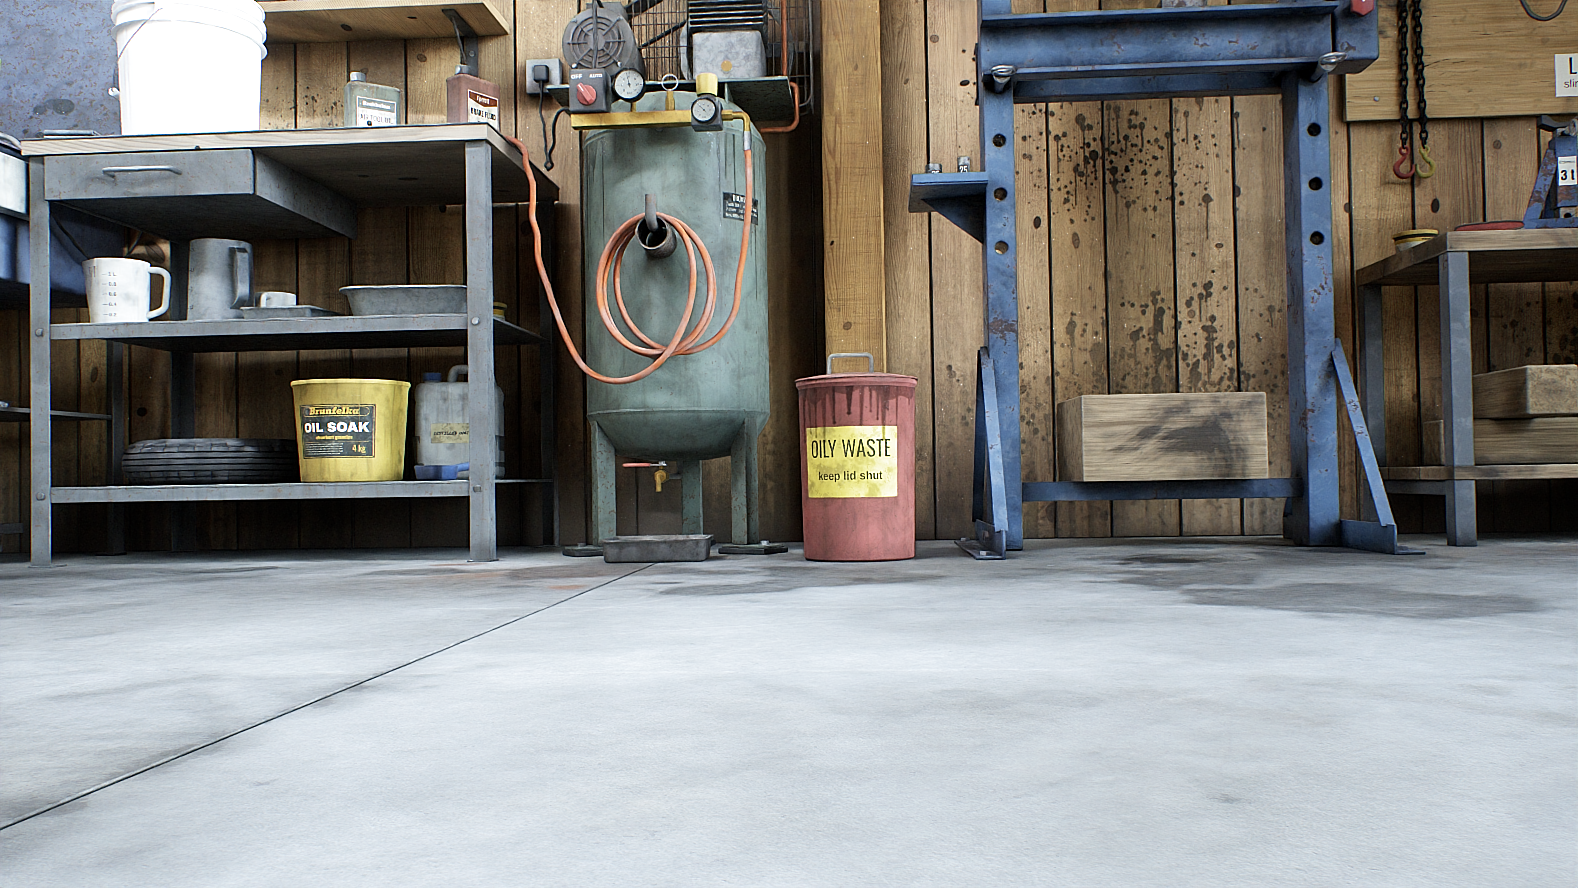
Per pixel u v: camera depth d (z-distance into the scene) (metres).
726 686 0.933
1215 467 2.401
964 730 0.758
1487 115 2.892
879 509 2.260
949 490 2.978
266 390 3.094
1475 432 2.643
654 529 3.022
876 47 2.870
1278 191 2.941
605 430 2.601
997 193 2.566
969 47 2.997
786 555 2.494
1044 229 2.975
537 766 0.682
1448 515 2.437
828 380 2.266
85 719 0.844
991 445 2.391
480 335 2.463
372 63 3.094
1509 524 2.891
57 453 3.126
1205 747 0.700
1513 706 0.803
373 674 1.023
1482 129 2.916
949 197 2.562
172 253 3.040
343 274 3.086
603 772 0.665
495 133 2.513
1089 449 2.409
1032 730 0.754
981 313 2.982
